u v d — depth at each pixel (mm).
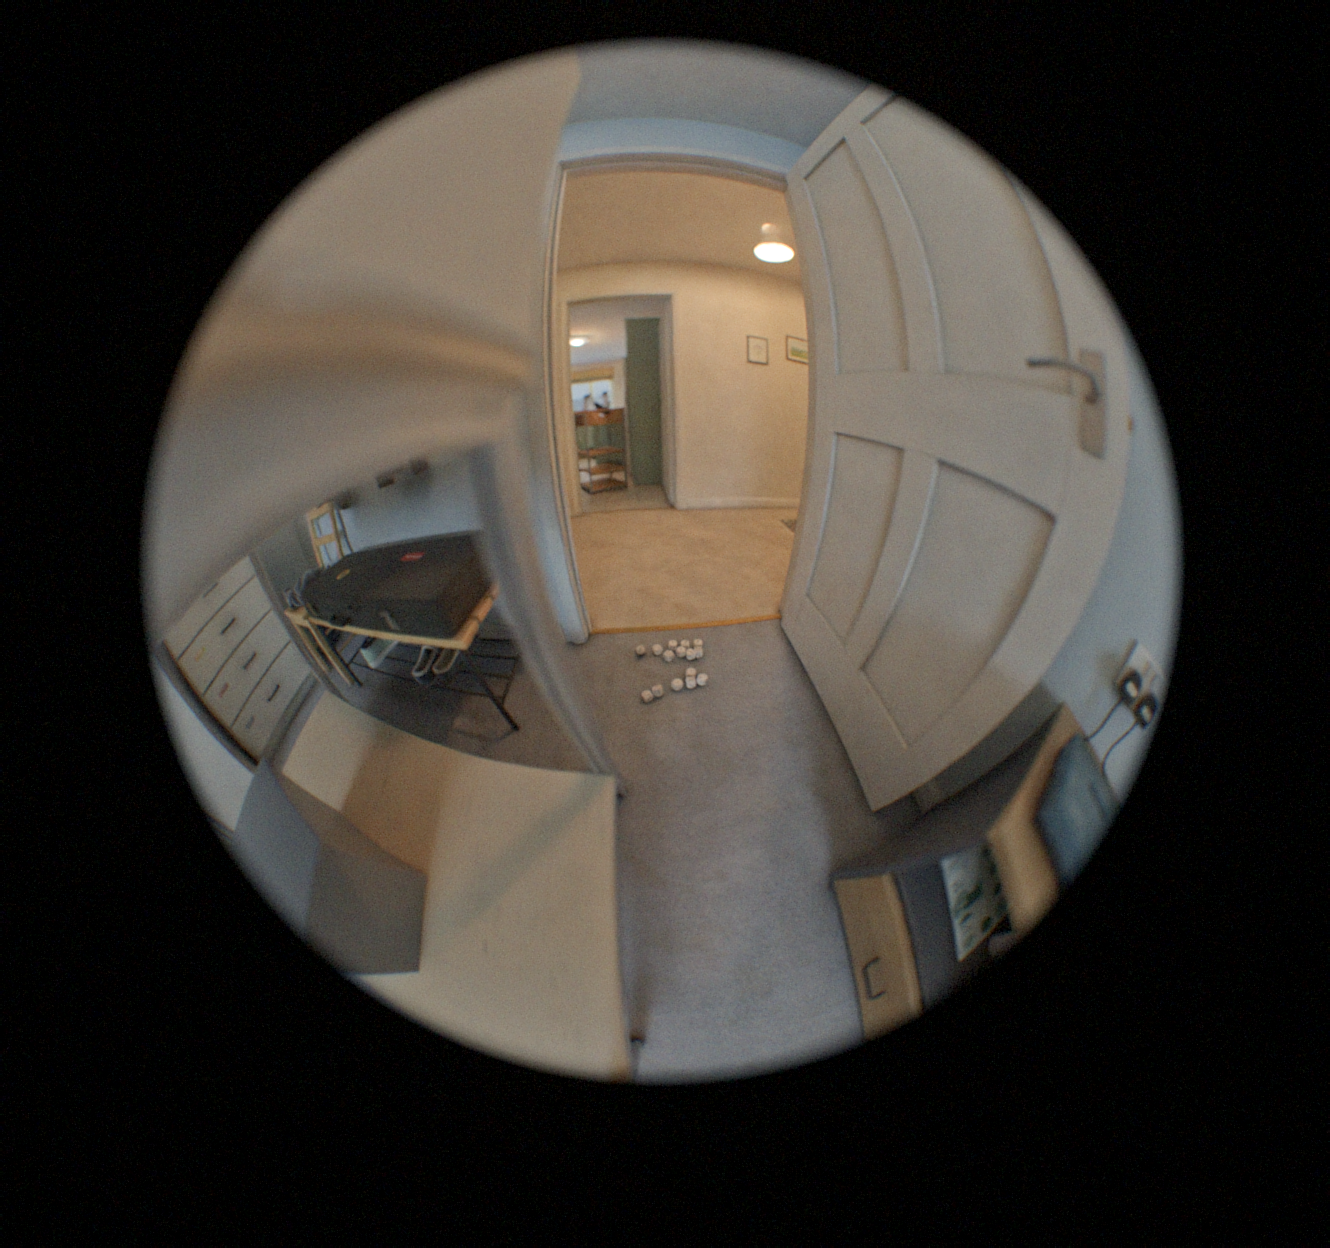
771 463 2364
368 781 237
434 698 750
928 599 390
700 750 683
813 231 313
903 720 405
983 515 238
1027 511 138
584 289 1474
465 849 220
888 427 438
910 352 289
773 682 883
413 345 53
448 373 84
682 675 946
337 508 670
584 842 302
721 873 342
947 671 310
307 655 331
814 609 864
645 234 976
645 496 2946
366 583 490
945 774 290
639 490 3183
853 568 666
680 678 934
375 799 208
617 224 827
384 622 463
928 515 381
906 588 460
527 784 395
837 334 501
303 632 503
